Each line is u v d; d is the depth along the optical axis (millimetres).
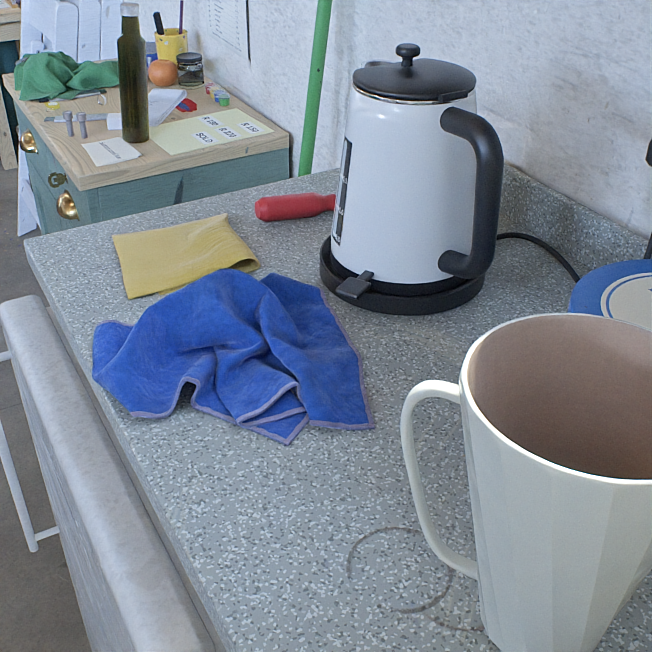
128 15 1337
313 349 757
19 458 1921
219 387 704
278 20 1447
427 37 1073
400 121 727
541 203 931
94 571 714
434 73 746
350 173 783
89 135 1493
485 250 731
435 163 745
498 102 988
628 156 832
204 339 735
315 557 561
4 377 2181
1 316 920
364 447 653
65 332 825
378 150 747
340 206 812
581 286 686
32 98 1648
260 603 529
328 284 847
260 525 585
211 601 532
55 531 1095
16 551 1688
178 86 1730
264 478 624
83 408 776
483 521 435
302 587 540
